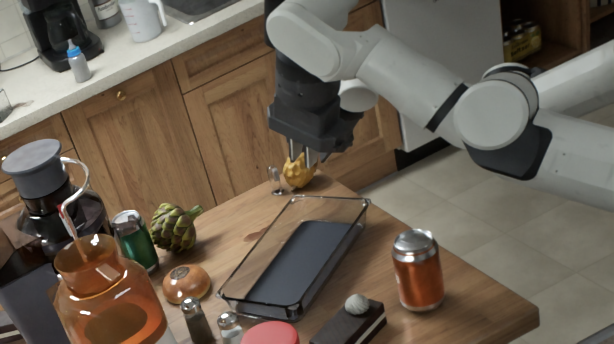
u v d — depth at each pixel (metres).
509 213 2.892
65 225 1.325
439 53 3.024
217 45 2.758
